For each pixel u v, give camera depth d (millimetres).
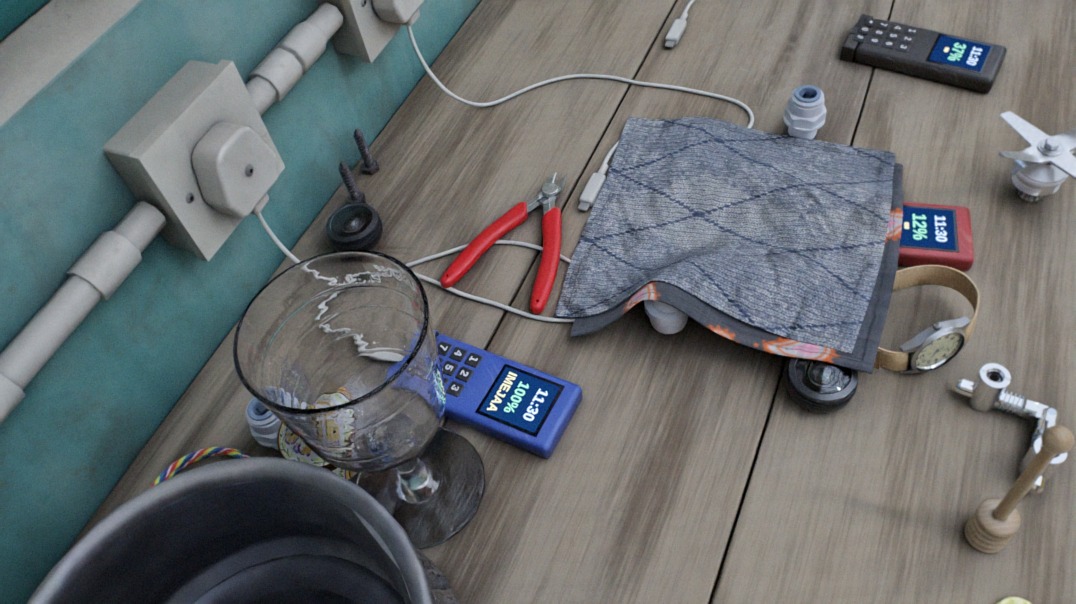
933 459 460
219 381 563
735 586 434
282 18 562
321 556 453
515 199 629
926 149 603
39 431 465
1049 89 624
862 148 610
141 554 403
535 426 492
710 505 463
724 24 726
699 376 514
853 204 557
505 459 498
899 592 420
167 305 531
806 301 507
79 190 451
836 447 473
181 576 439
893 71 659
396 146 686
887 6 711
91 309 453
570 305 556
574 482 482
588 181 621
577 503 474
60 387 471
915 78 651
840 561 434
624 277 561
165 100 476
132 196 485
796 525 449
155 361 534
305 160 623
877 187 573
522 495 482
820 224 551
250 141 486
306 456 476
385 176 665
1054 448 346
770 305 507
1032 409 457
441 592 417
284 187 608
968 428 469
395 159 676
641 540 456
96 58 440
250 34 539
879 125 625
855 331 491
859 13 710
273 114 578
